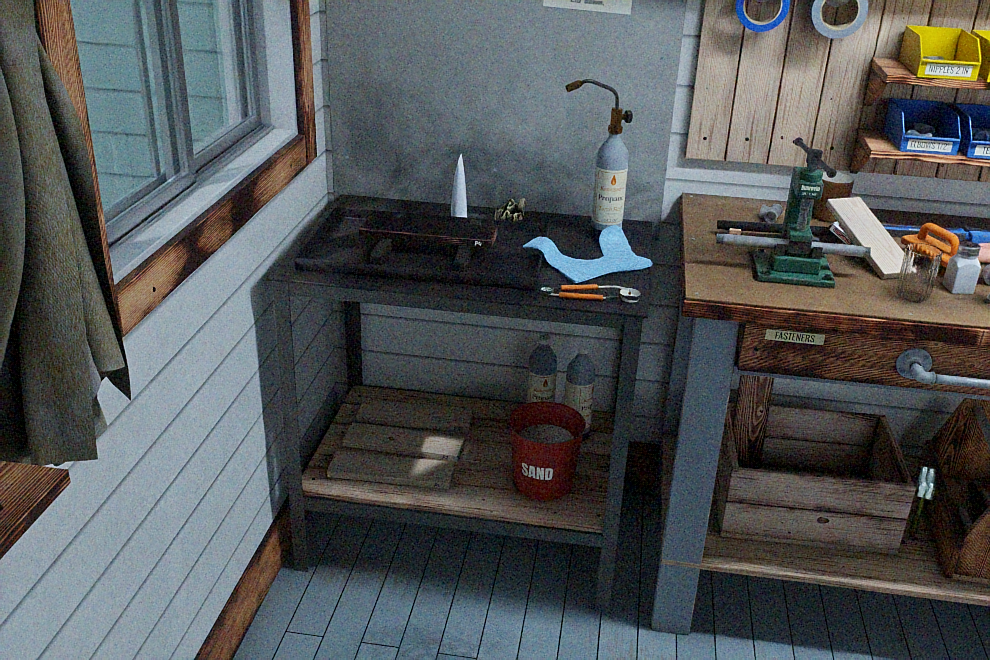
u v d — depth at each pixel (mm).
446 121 2413
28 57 1083
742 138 2316
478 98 2375
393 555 2506
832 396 2605
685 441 2058
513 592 2402
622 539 2596
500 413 2670
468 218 2347
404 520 2323
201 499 1953
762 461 2512
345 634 2259
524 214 2460
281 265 2128
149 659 1793
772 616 2362
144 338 1649
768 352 1916
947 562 2178
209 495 1991
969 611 2403
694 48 2259
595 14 2247
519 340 2670
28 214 1107
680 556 2195
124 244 1643
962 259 1908
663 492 2423
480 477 2407
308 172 2393
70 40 1318
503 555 2522
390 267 2078
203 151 1991
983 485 2476
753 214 2290
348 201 2495
